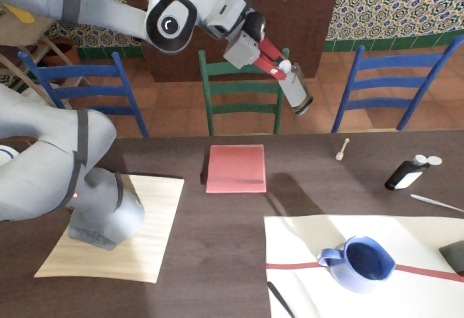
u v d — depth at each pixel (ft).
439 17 8.108
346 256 1.953
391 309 2.140
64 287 2.302
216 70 3.777
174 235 2.541
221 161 2.994
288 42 6.937
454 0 7.824
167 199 2.749
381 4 7.669
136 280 2.279
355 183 2.854
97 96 7.686
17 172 1.510
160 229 2.544
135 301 2.198
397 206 2.672
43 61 7.710
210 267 2.346
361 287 1.982
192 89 7.787
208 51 7.119
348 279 2.006
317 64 7.505
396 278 2.265
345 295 2.183
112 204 2.136
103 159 3.159
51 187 1.570
